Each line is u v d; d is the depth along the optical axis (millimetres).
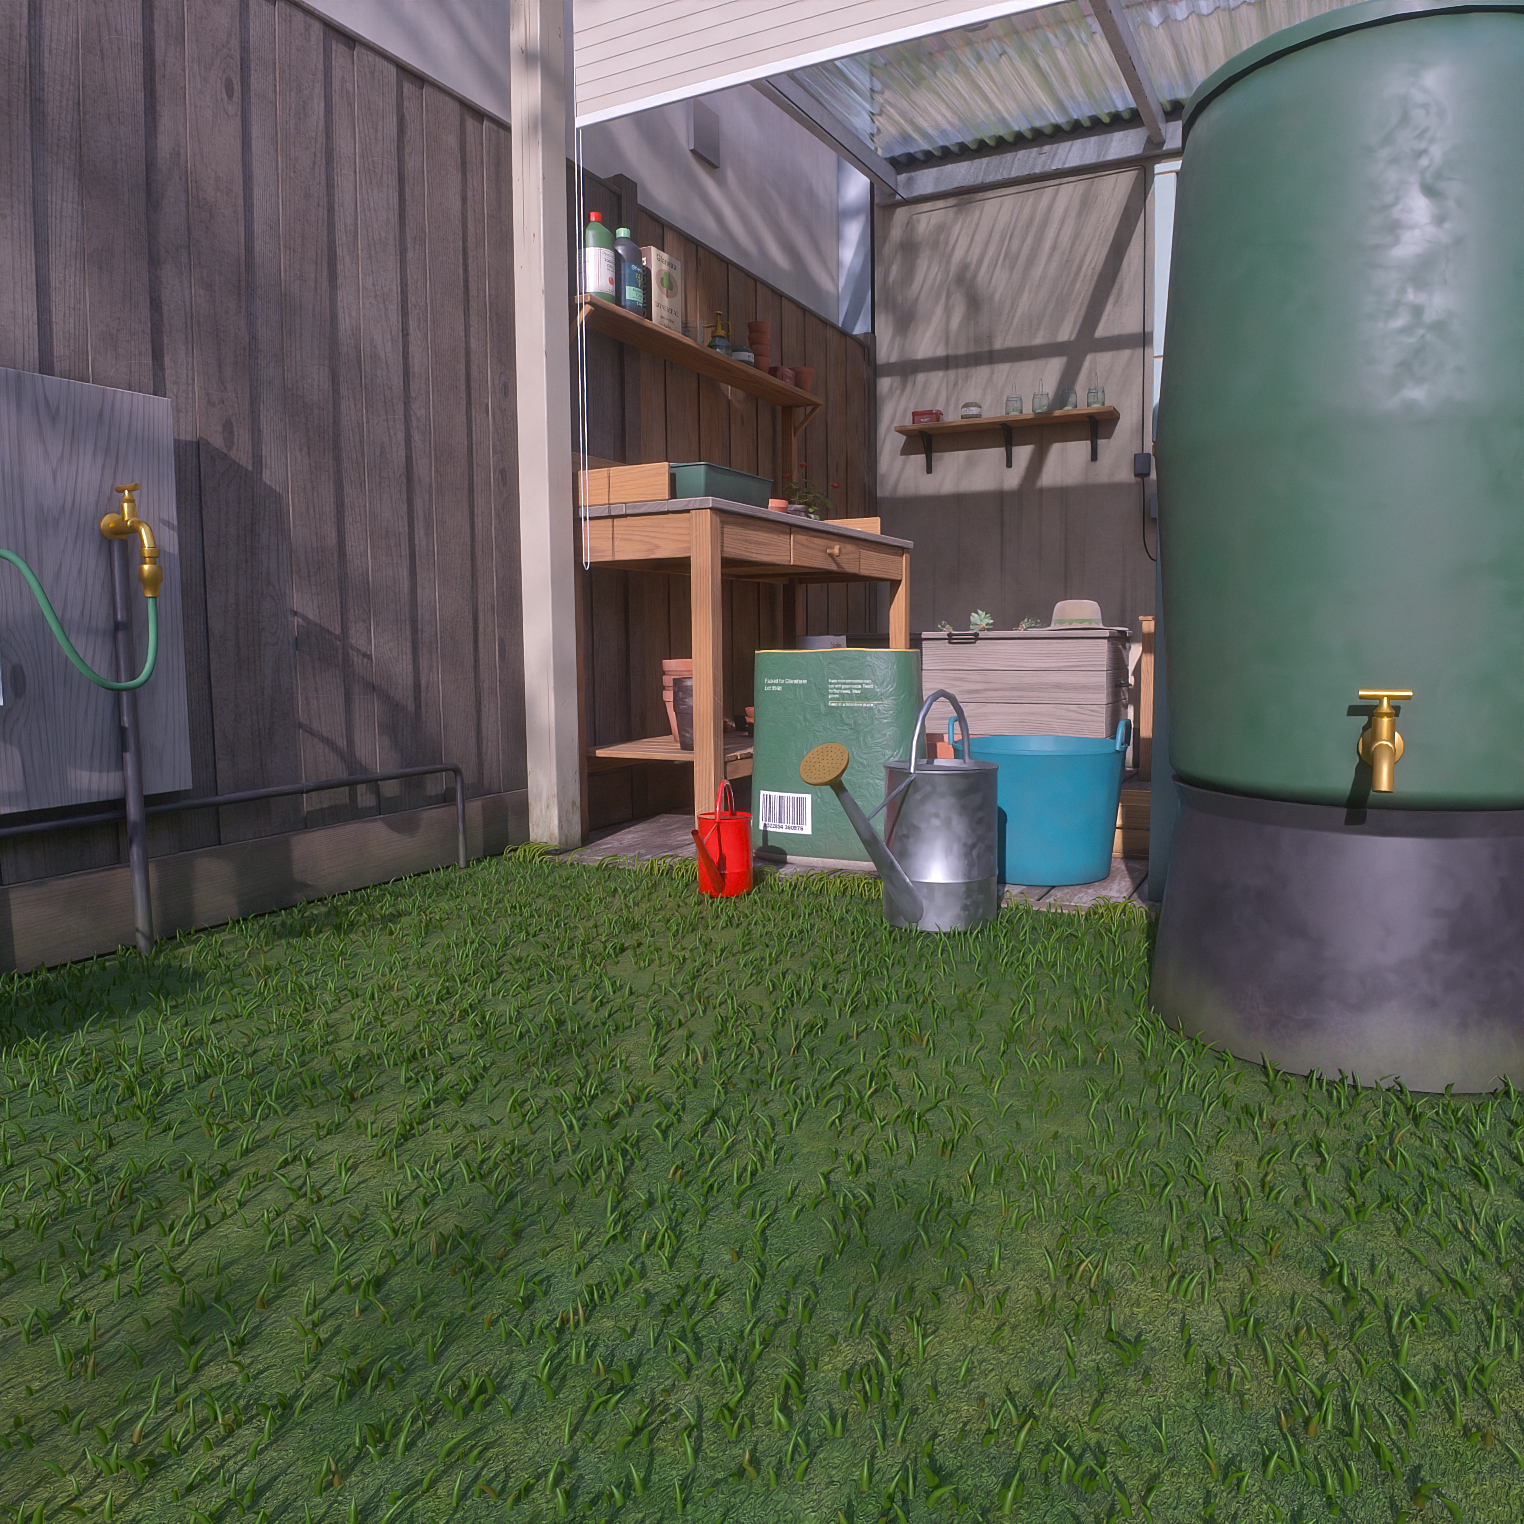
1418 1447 687
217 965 1792
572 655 2759
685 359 3280
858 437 4703
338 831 2305
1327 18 1194
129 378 1853
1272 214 1250
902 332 4751
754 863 2611
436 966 1801
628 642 3226
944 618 4792
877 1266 910
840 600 4598
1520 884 1236
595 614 3081
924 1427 723
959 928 1964
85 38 1743
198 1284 889
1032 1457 693
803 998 1584
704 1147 1111
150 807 1883
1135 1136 1155
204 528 1997
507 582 2749
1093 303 4379
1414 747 1221
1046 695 4018
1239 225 1289
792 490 3910
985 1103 1246
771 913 2141
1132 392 4347
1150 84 3800
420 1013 1557
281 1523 638
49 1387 755
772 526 2919
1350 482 1208
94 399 1749
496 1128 1192
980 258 4566
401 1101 1263
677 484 2697
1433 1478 659
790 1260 930
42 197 1708
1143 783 3979
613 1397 744
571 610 2748
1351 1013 1268
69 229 1750
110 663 1796
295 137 2124
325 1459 682
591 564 2941
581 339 2980
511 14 2565
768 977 1692
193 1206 997
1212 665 1376
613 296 2816
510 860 2593
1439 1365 768
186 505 1969
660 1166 1103
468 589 2626
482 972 1767
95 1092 1275
